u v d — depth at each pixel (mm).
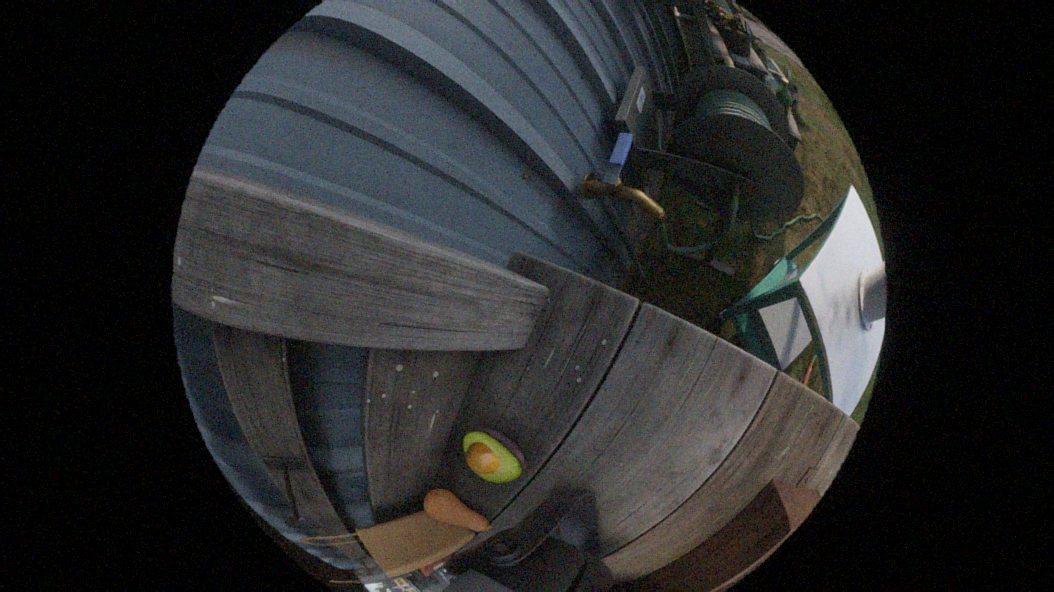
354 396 237
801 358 404
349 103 108
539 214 401
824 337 102
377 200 192
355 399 239
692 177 403
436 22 98
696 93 298
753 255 657
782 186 201
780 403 79
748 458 82
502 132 255
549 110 304
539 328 230
